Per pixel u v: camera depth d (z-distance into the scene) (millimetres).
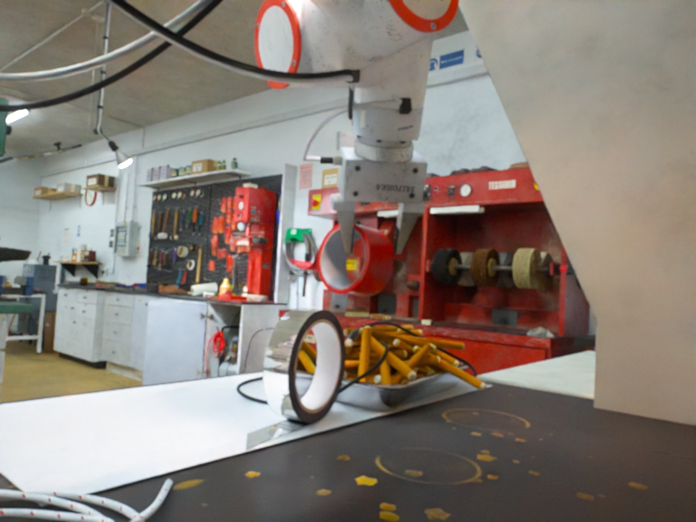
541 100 661
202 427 425
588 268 609
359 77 462
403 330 682
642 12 593
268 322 4160
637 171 584
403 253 3423
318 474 341
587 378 814
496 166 3214
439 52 3543
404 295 3292
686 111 558
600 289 599
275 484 320
